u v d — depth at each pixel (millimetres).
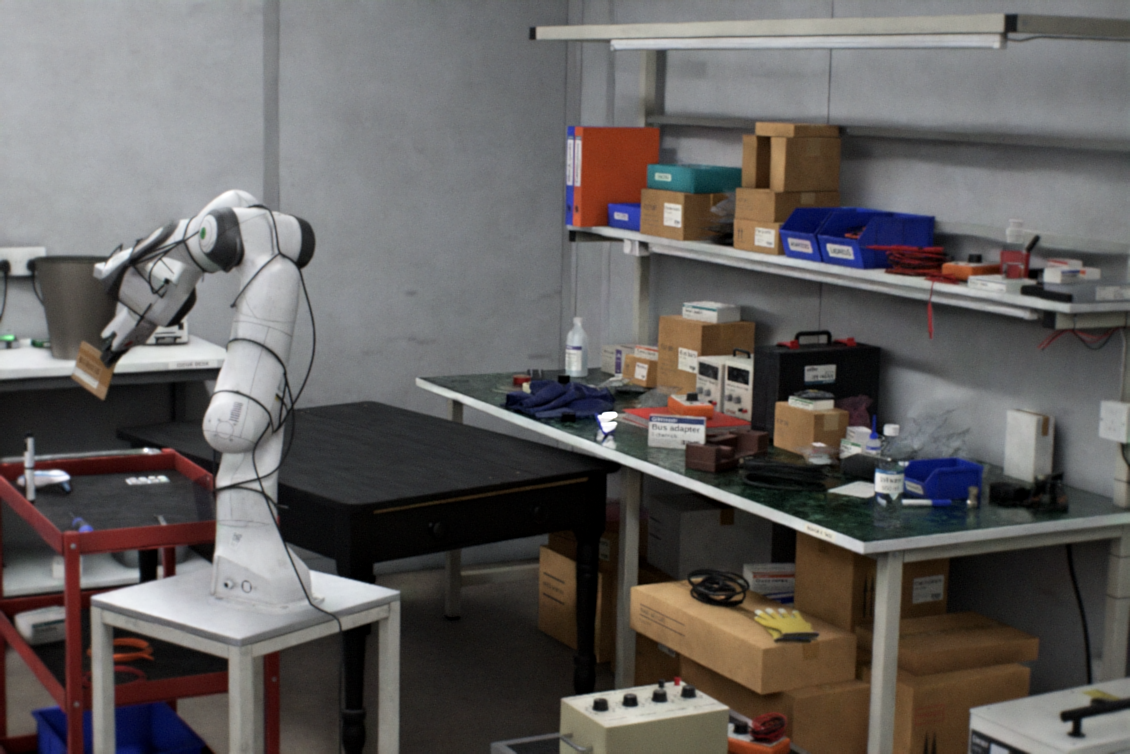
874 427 4897
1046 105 4750
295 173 6476
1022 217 4850
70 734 3774
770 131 5370
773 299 5867
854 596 4804
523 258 6925
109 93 6144
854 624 4818
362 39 6516
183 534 3849
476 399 5776
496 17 6735
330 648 5940
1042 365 4813
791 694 4415
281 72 6400
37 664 3997
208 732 5156
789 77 5729
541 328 7001
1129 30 4257
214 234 3428
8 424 6149
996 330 4961
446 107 6697
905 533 4163
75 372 4081
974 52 4980
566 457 5252
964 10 5006
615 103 6671
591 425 5381
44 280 5670
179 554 6043
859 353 5276
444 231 6764
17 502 4089
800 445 5018
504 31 6758
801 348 5239
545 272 6975
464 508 4897
